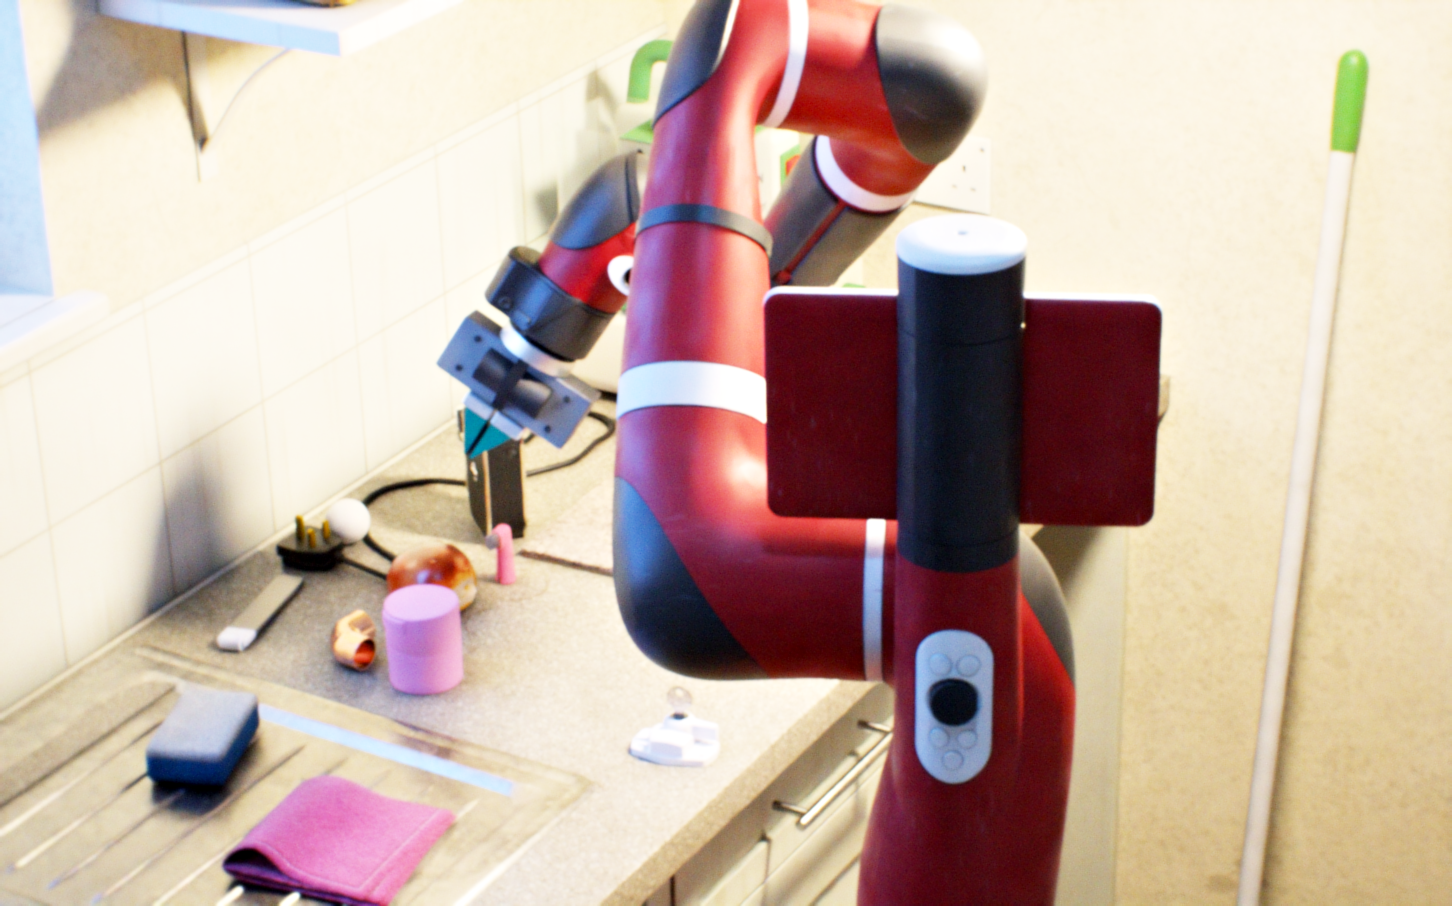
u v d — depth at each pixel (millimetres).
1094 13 3175
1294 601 3189
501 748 2624
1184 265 3234
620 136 3121
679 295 2145
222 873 2466
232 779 2595
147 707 2705
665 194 2177
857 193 2377
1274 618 3198
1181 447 3322
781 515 2041
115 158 2692
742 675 2106
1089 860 3578
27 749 2633
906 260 1908
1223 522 3331
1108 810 3537
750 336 2152
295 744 2644
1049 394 1979
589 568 2909
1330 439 3225
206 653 2783
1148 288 3267
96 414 2729
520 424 2690
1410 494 3202
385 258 3067
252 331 2902
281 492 2994
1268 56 3094
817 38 2222
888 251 3418
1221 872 3511
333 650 2749
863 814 2921
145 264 2757
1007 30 3235
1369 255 3121
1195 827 3506
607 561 2908
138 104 2704
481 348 2667
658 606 2085
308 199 2948
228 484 2918
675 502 2095
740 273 2158
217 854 2486
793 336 1981
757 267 2174
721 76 2192
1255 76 3110
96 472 2745
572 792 2552
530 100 3238
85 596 2767
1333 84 3070
